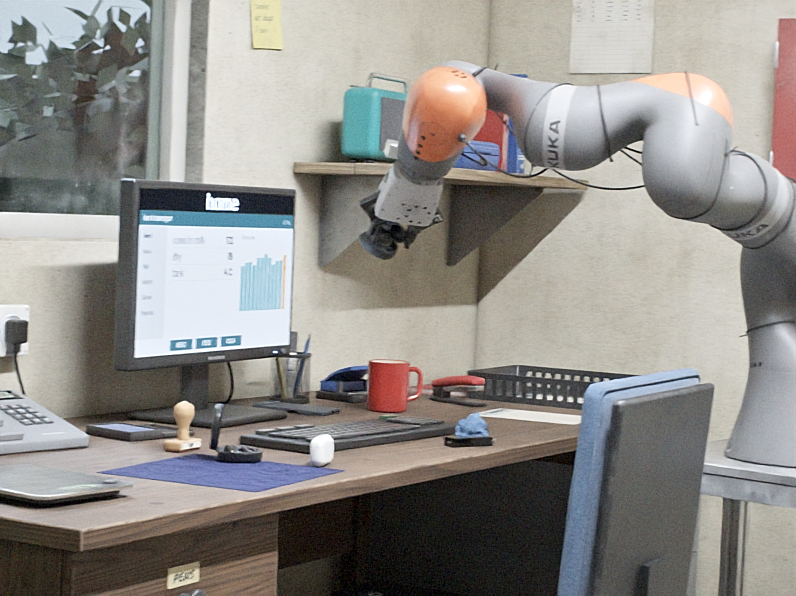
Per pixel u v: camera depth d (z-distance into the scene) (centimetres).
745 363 396.7
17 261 296.7
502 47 427.9
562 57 419.4
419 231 306.4
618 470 244.3
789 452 297.2
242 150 348.2
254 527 237.6
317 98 369.2
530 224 424.7
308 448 274.9
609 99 276.5
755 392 304.0
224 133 342.9
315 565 379.1
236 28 344.2
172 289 301.3
